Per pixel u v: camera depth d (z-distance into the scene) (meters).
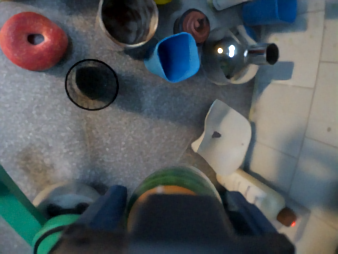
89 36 0.307
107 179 0.394
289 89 0.400
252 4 0.372
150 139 0.407
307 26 0.345
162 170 0.142
